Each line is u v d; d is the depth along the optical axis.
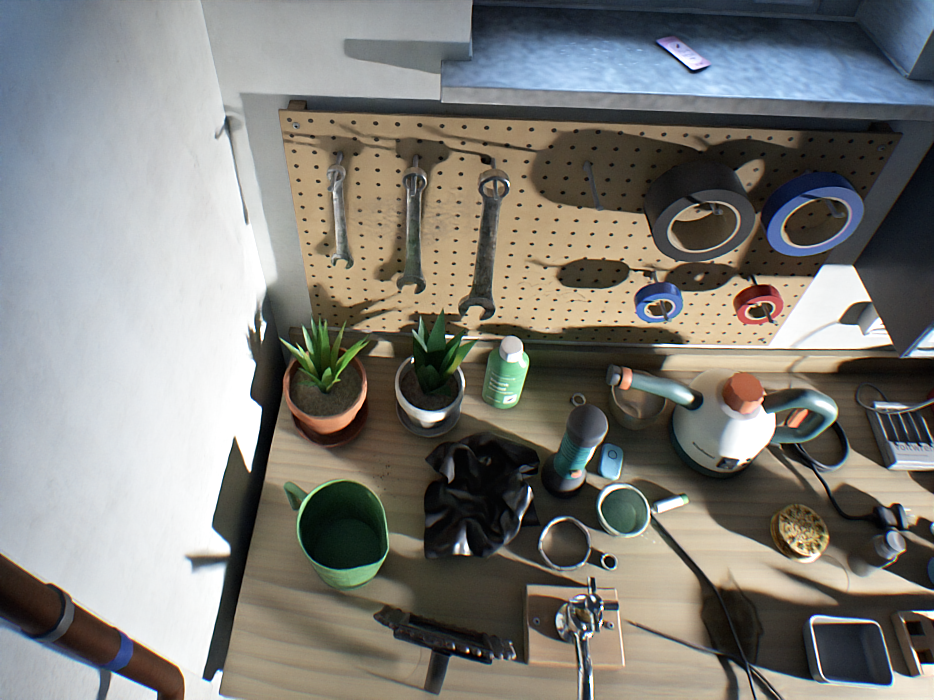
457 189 0.785
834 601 0.713
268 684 0.700
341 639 0.738
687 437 0.859
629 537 0.809
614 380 0.851
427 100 0.733
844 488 0.822
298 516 0.746
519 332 0.962
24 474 0.385
